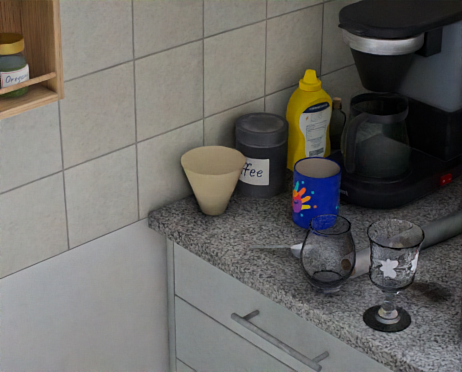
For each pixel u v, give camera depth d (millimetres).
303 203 1855
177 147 1916
